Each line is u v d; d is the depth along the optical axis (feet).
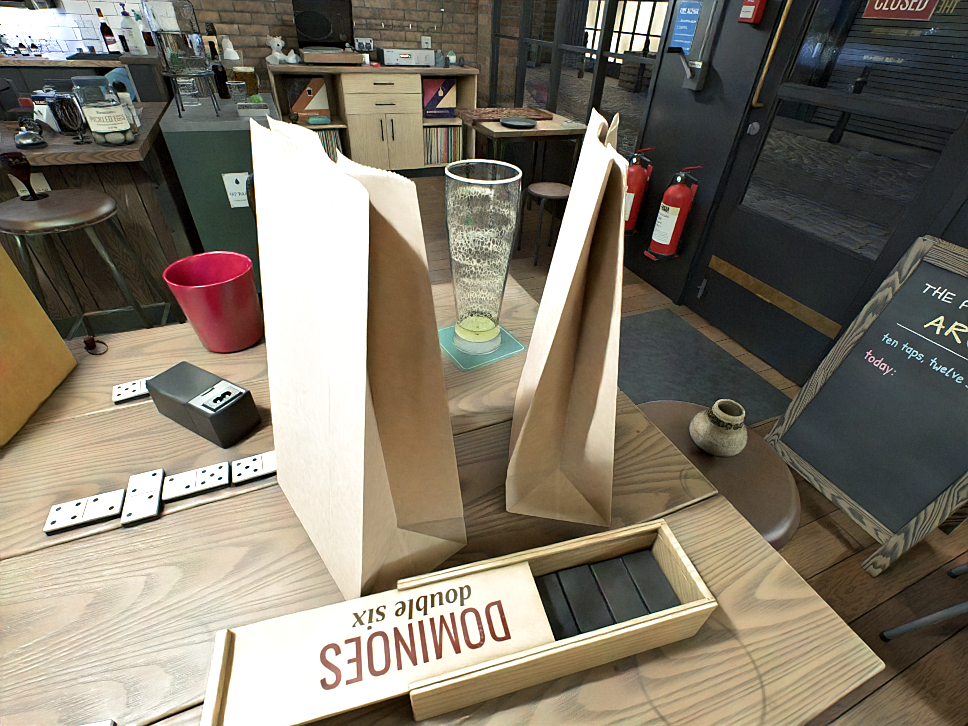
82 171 6.015
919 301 4.275
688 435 2.638
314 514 1.093
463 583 0.957
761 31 6.410
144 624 0.990
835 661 1.004
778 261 6.953
